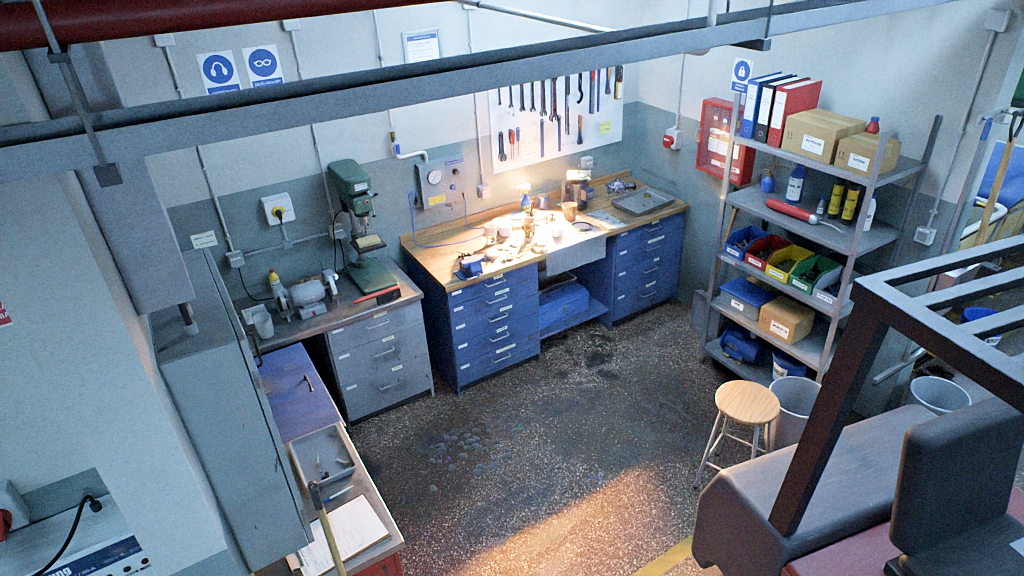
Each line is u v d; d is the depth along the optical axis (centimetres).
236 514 175.5
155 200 135.9
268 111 101.4
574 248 412.9
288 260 382.5
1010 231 502.7
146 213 136.0
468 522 335.1
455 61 128.0
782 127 330.9
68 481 175.9
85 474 177.7
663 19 432.8
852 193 330.7
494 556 317.2
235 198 350.1
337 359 364.6
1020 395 123.8
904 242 336.2
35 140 95.2
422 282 409.2
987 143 293.9
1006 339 455.5
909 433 187.1
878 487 227.8
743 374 410.0
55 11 84.0
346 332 360.1
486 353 414.9
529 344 433.4
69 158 89.7
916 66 304.0
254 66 326.8
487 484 356.6
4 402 158.4
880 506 221.1
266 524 182.8
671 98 449.6
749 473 237.5
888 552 213.0
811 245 387.0
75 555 165.3
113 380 122.0
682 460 367.3
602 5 427.0
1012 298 500.2
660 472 360.2
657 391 419.1
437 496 350.4
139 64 299.7
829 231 334.3
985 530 203.9
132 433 128.6
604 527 329.9
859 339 161.0
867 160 296.4
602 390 421.7
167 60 305.2
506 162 437.5
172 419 138.7
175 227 339.5
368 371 380.5
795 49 355.5
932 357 444.4
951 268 167.6
